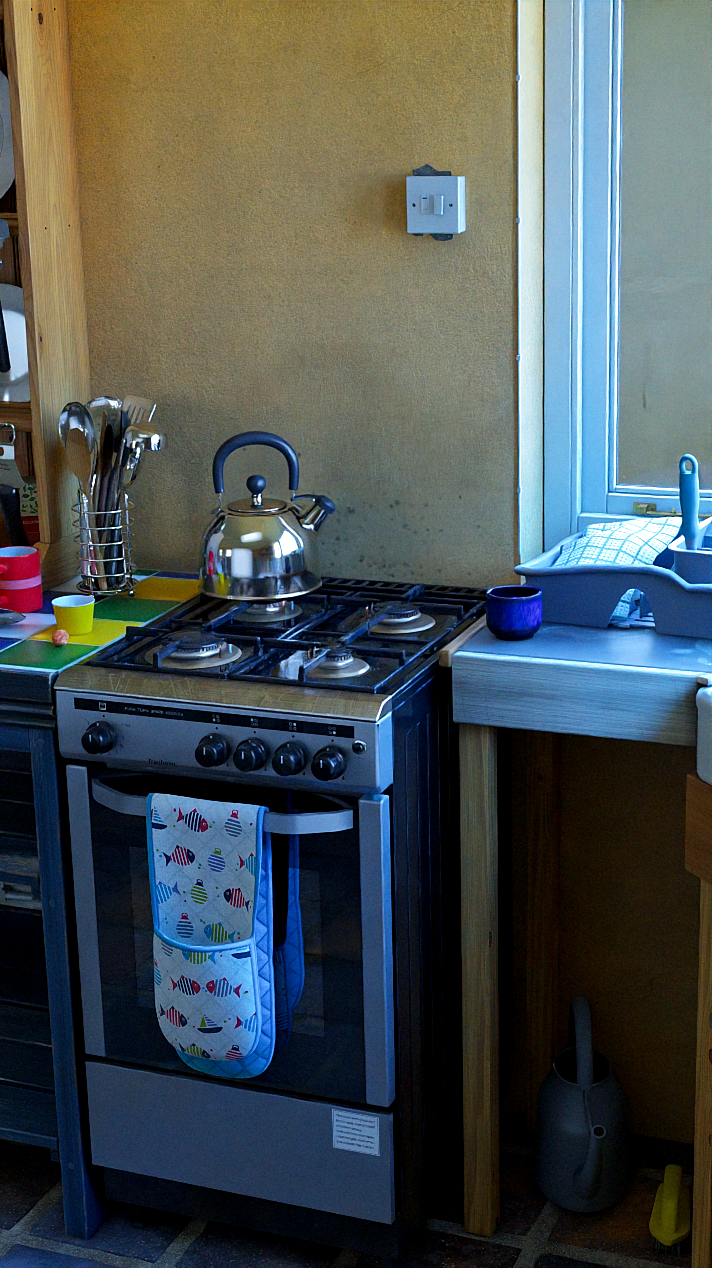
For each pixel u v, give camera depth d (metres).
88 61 3.209
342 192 3.103
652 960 3.248
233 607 3.036
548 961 3.267
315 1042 2.818
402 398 3.156
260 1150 2.904
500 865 3.213
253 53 3.100
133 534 3.239
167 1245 3.059
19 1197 3.202
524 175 3.013
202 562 3.110
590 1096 3.095
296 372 3.215
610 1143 3.095
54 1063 3.008
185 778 2.785
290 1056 2.841
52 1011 2.984
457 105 2.997
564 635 2.875
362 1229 2.906
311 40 3.058
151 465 3.361
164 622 3.047
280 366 3.223
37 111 3.136
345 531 3.253
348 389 3.187
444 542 3.192
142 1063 2.945
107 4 3.171
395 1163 2.866
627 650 2.792
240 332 3.233
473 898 2.913
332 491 3.244
